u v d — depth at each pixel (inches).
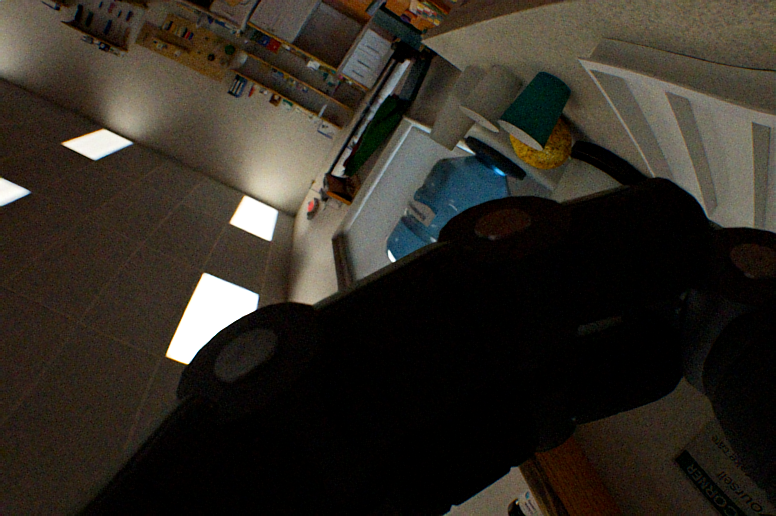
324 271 110.83
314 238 144.49
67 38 144.86
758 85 5.93
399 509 2.21
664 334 2.44
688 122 9.55
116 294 91.39
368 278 2.15
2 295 63.96
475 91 20.11
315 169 214.90
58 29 141.81
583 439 25.43
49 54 145.76
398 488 2.19
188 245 134.39
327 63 187.60
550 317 2.04
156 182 159.98
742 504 14.30
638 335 2.51
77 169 125.63
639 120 12.47
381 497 2.09
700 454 17.11
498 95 19.49
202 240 143.36
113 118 172.86
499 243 2.01
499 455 2.36
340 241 116.46
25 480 43.10
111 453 55.85
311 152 209.79
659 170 14.90
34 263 77.37
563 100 16.25
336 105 200.40
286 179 213.89
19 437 46.71
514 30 13.75
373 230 98.54
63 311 73.83
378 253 88.49
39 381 56.22
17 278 70.06
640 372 2.39
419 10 63.50
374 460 1.98
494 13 14.03
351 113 204.22
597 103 15.40
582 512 17.88
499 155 35.46
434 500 2.25
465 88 23.30
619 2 7.50
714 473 15.89
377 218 99.87
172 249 125.96
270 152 204.62
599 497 20.11
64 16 139.97
